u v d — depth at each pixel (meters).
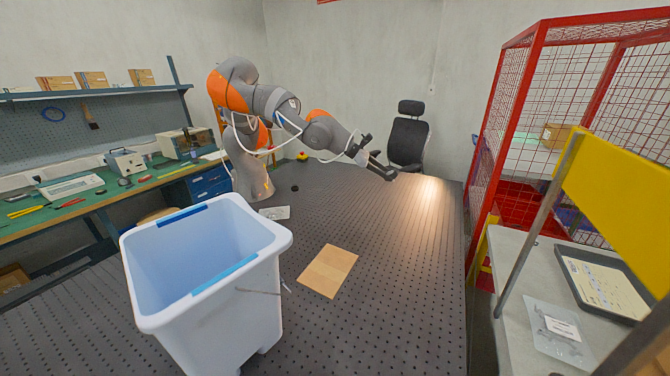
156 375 0.526
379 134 3.110
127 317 0.658
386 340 0.583
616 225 0.282
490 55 2.219
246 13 2.971
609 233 0.290
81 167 1.823
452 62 2.390
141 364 0.547
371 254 0.864
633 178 0.270
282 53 3.334
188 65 2.454
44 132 1.642
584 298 0.622
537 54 0.790
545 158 1.100
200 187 2.120
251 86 0.770
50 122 1.659
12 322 0.651
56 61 1.646
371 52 2.737
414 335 0.592
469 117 2.516
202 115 2.692
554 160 1.073
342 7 2.691
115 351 0.575
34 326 0.639
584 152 0.377
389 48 2.625
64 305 0.698
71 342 0.597
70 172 1.773
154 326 0.309
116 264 0.851
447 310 0.652
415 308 0.660
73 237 1.891
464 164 2.737
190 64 2.471
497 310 0.600
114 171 1.883
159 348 0.579
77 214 1.374
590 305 0.574
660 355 0.391
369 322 0.627
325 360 0.545
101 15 1.806
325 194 1.311
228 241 0.680
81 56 1.751
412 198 1.242
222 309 0.411
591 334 0.542
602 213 0.309
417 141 2.191
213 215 0.628
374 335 0.595
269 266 0.436
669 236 0.216
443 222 1.035
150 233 0.526
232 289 0.384
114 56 1.918
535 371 0.479
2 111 1.469
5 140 1.500
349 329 0.611
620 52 1.207
